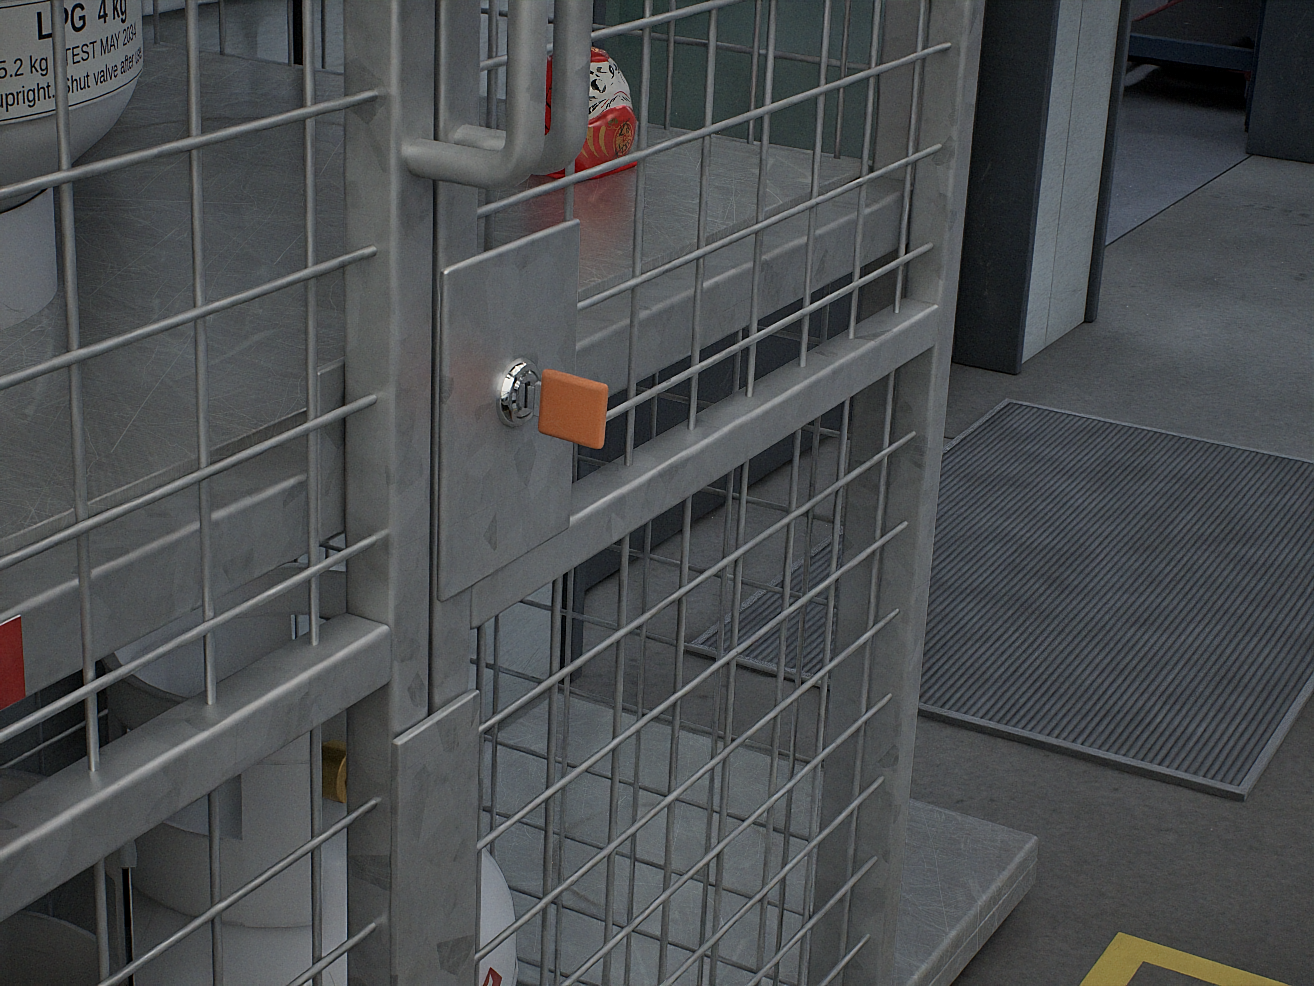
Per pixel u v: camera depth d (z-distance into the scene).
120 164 0.632
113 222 1.027
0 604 0.663
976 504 2.673
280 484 0.761
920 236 1.168
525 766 1.911
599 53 1.133
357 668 0.775
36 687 0.676
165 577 0.717
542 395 0.813
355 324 0.759
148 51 1.384
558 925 1.474
